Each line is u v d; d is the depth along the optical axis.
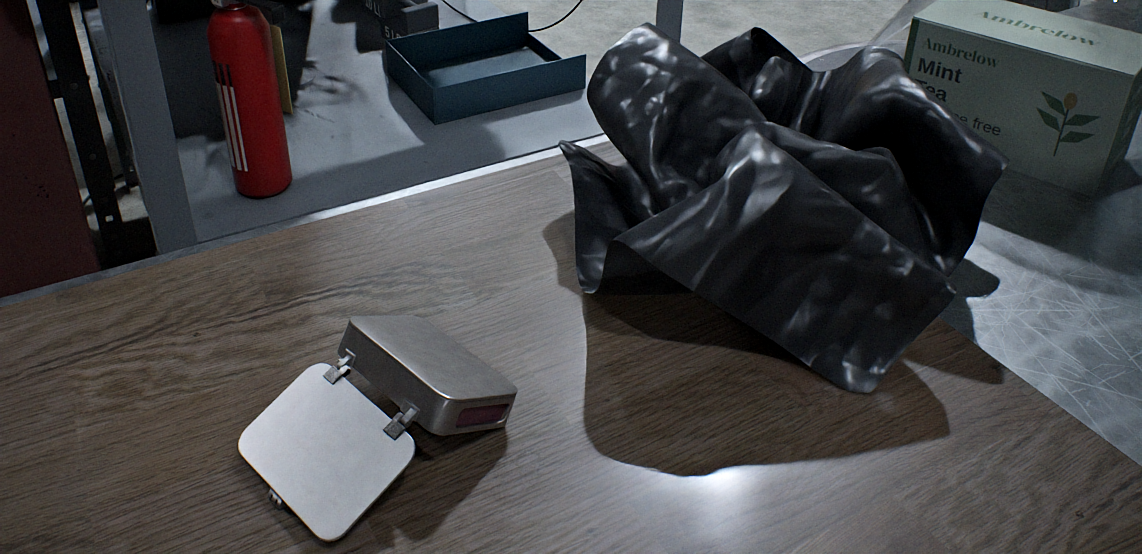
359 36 1.732
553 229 0.532
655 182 0.489
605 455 0.395
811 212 0.419
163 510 0.371
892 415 0.414
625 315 0.470
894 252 0.418
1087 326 0.466
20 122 1.252
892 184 0.458
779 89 0.554
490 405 0.394
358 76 1.591
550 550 0.356
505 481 0.383
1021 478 0.385
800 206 0.419
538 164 0.592
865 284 0.426
